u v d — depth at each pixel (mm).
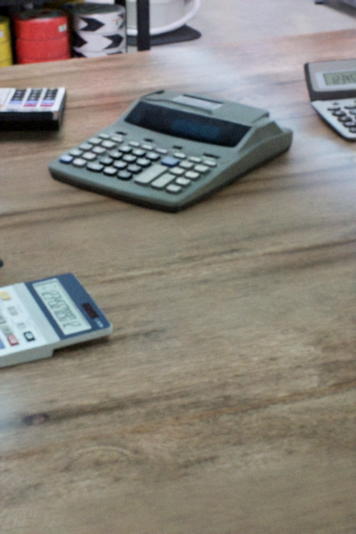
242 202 1122
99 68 1573
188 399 797
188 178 1120
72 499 697
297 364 837
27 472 723
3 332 863
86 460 733
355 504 686
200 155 1168
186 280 967
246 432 758
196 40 4086
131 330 890
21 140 1306
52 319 876
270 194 1139
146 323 899
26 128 1331
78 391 810
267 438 751
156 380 821
